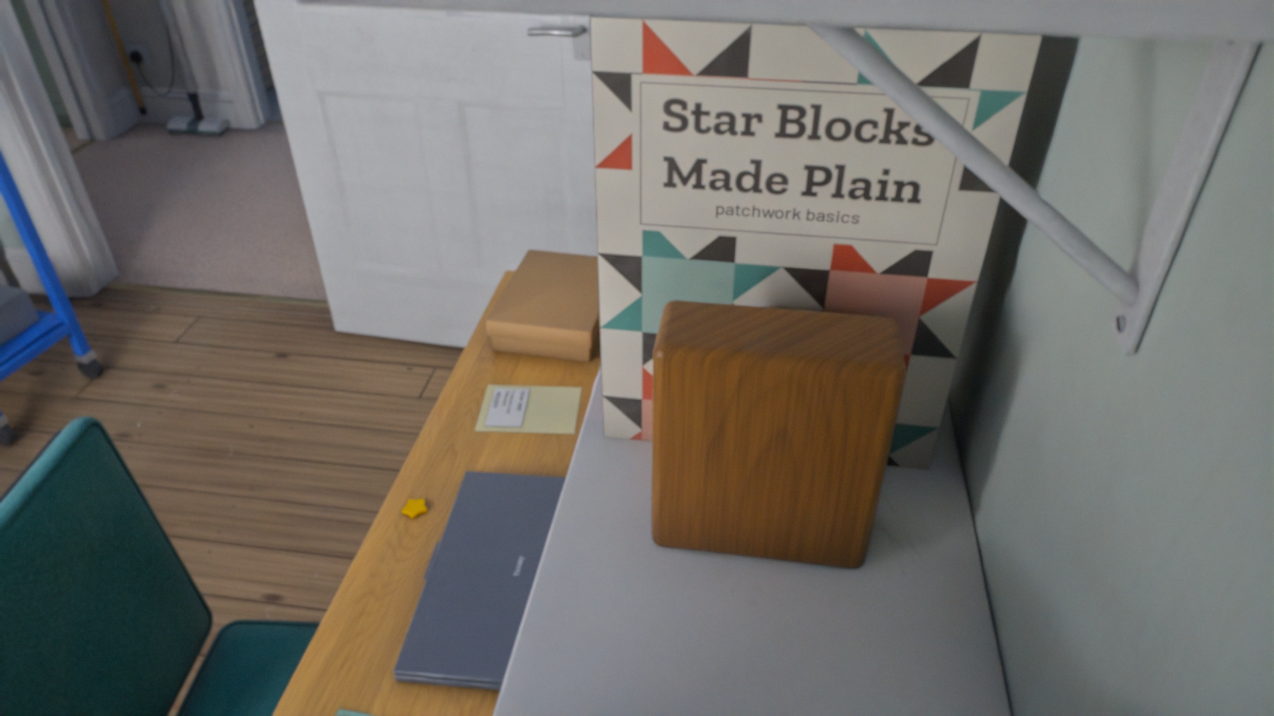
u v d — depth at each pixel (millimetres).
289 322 2891
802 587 447
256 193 3641
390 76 2279
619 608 438
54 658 1045
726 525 448
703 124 414
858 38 262
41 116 2745
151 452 2397
